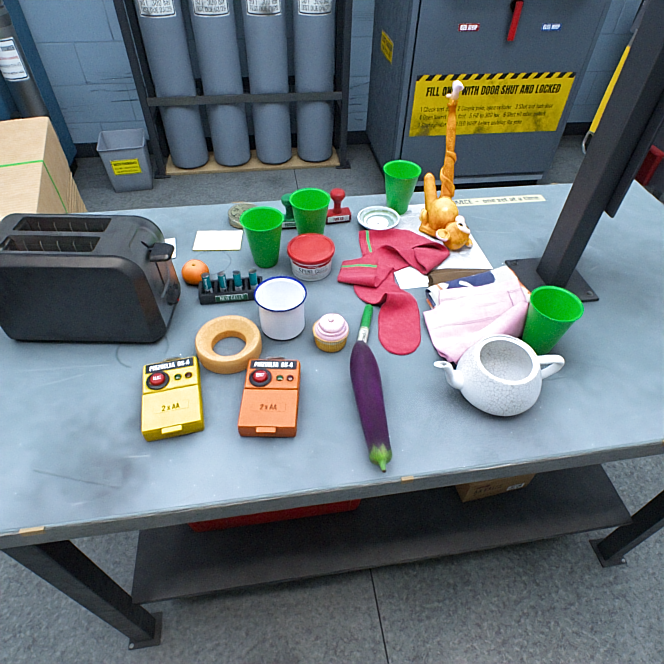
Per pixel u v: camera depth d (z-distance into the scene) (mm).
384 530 1231
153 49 2429
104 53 2638
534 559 1399
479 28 2137
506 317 793
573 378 782
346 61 2592
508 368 776
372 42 2777
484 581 1354
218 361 746
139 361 782
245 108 2976
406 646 1239
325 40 2523
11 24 1913
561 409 738
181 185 2830
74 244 734
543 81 2361
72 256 687
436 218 1013
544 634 1265
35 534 595
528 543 1431
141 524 623
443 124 2445
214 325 804
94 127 2914
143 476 643
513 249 1027
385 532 1228
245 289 878
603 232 1083
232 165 2939
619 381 780
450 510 1273
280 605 1298
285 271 954
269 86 2636
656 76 644
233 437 689
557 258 889
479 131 2504
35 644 1217
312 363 789
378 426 660
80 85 2736
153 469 650
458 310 847
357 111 3103
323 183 2889
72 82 2716
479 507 1280
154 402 692
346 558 1180
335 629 1261
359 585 1338
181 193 2767
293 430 675
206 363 759
